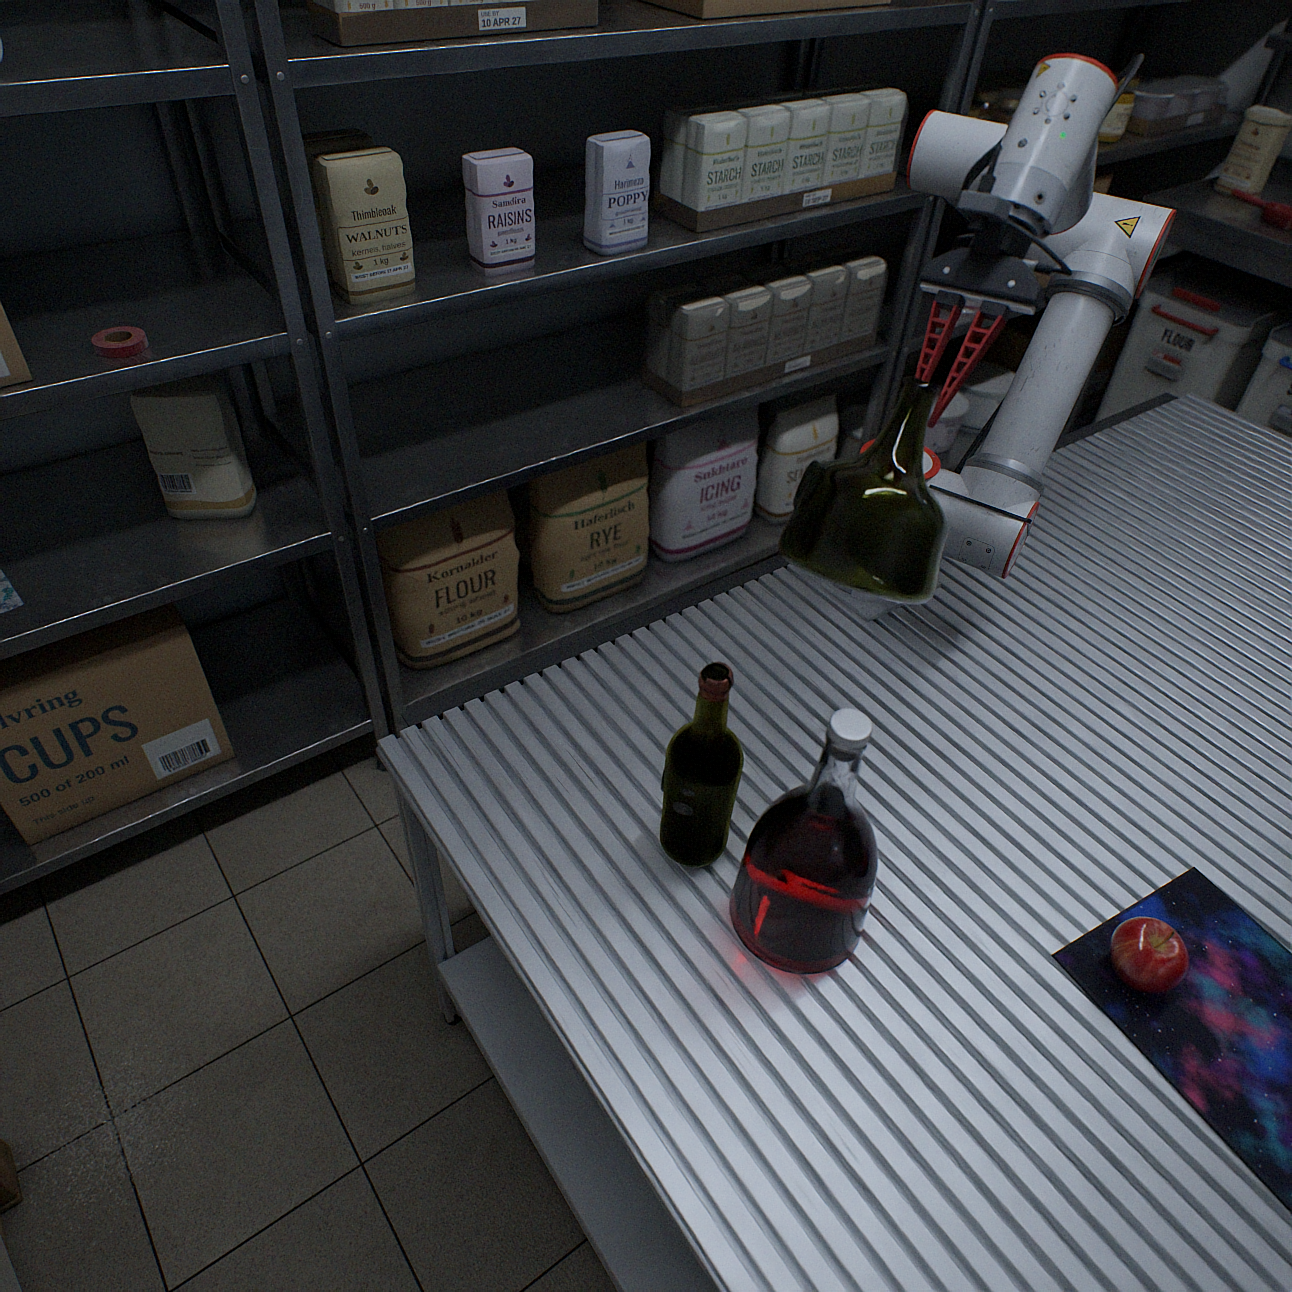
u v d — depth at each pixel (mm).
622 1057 927
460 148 1921
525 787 1168
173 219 1684
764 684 1322
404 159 1866
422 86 1808
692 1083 912
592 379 2137
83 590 1517
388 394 2036
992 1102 914
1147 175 3119
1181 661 1406
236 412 1930
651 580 2396
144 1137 1534
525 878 1084
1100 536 1636
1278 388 2556
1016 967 1022
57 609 1481
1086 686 1355
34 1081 1589
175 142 1579
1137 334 2808
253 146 1243
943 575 1529
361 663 1885
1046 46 2795
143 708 1706
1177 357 2740
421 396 2038
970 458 1338
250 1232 1444
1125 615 1479
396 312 1501
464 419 1976
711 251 1819
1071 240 1286
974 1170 868
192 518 1666
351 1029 1682
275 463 1816
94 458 1795
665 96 2133
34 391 1256
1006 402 1327
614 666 1337
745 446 2335
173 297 1481
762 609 1442
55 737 1631
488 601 2088
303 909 1851
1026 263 891
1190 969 1027
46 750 1635
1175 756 1263
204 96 1181
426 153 1885
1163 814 1189
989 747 1258
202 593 2153
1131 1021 979
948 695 1329
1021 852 1149
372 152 1395
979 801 1188
